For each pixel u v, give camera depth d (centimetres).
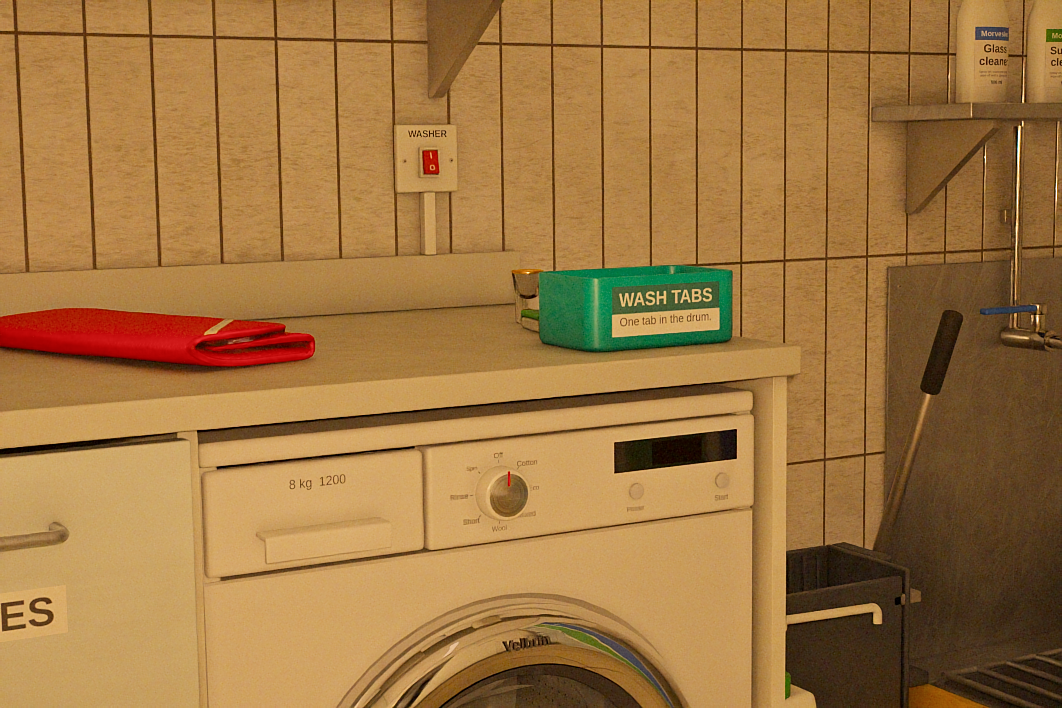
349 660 156.4
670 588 173.3
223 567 149.0
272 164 206.9
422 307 217.2
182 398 141.2
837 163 249.5
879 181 253.8
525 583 164.8
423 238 216.7
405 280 215.7
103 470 139.1
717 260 240.7
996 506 271.4
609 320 168.2
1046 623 279.6
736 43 238.6
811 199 247.8
